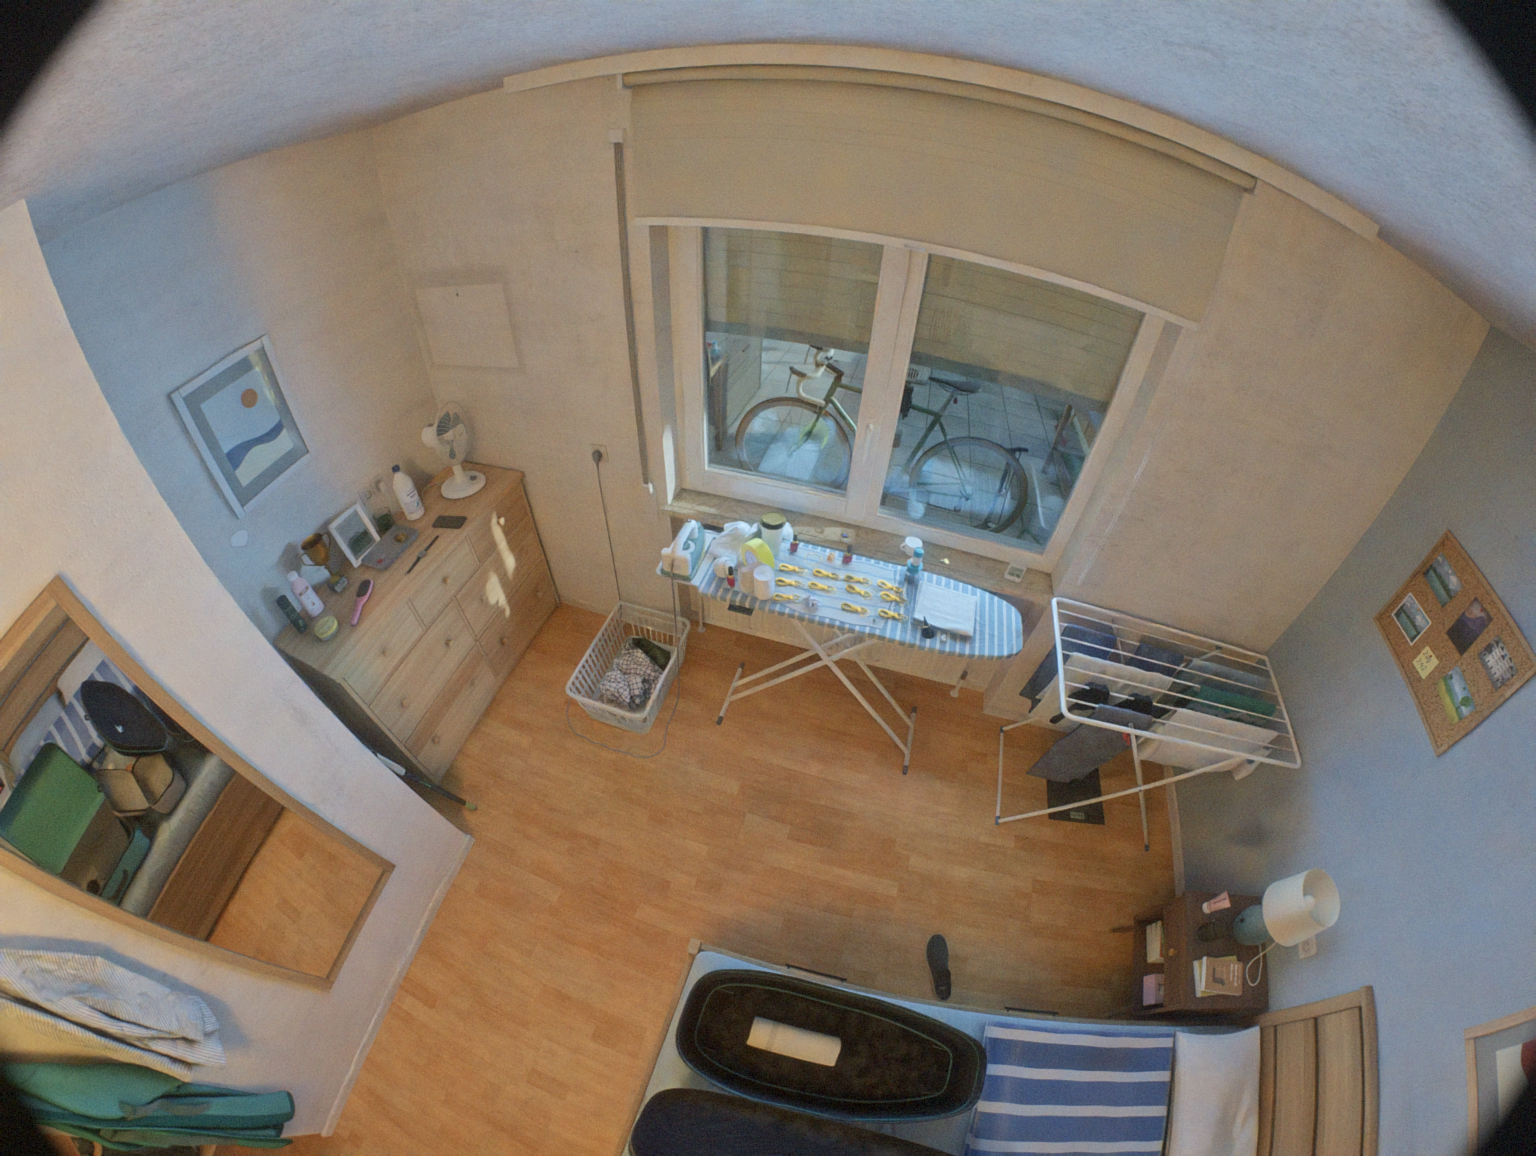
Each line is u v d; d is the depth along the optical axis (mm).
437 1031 1410
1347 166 398
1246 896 1334
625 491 2200
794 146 1109
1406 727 918
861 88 962
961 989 1662
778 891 1940
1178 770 2176
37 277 260
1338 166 423
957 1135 986
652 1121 854
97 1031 329
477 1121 1206
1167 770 2259
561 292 1609
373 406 1776
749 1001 1269
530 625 2638
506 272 1589
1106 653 1763
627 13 560
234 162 812
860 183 1141
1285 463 1232
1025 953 1742
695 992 1223
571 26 594
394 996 1462
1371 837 938
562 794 2162
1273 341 1024
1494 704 601
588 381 1852
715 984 1295
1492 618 647
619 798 2173
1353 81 183
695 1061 1116
